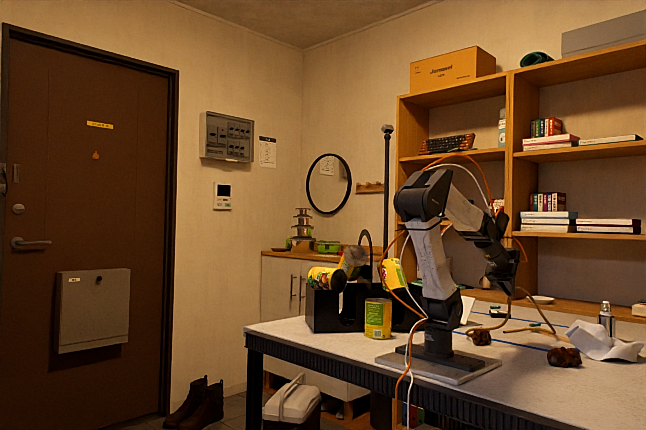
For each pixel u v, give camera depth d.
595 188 2.042
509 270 1.229
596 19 2.071
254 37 3.128
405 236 2.479
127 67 2.591
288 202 3.336
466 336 1.334
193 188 2.802
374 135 2.934
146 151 2.663
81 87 2.424
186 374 2.769
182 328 2.751
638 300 1.923
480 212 1.137
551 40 2.200
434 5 2.655
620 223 1.741
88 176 2.445
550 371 1.033
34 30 2.226
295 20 2.946
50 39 2.262
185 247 2.764
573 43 1.871
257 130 3.142
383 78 2.897
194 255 2.806
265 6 2.766
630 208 1.950
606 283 2.003
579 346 1.152
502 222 1.224
